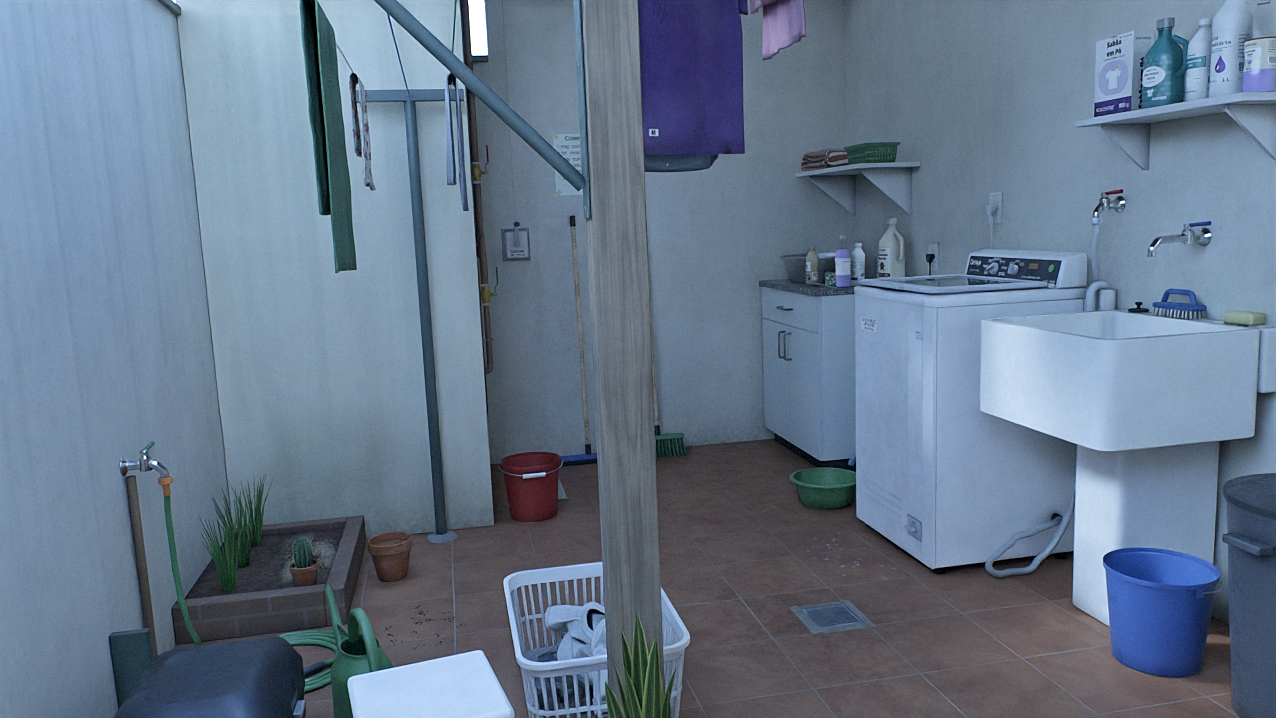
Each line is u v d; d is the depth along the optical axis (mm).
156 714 1816
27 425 1935
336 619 2479
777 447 4860
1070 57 3135
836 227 4966
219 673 1957
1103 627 2659
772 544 3436
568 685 2345
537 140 1689
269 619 2836
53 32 2212
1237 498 2081
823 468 4031
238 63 3354
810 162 4732
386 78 3464
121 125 2644
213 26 3321
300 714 1999
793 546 3407
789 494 4039
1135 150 2804
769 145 4830
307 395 3560
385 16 3434
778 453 4737
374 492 3663
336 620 2477
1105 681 2360
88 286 2317
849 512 3765
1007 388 2702
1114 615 2444
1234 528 2111
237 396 3509
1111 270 3013
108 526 2336
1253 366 2381
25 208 1997
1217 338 2346
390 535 3317
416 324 3608
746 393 4990
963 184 3830
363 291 3551
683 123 2956
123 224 2602
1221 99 2305
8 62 1965
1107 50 2764
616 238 1706
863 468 3524
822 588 3016
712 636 2704
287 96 3403
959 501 3047
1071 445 3105
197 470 3163
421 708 1489
